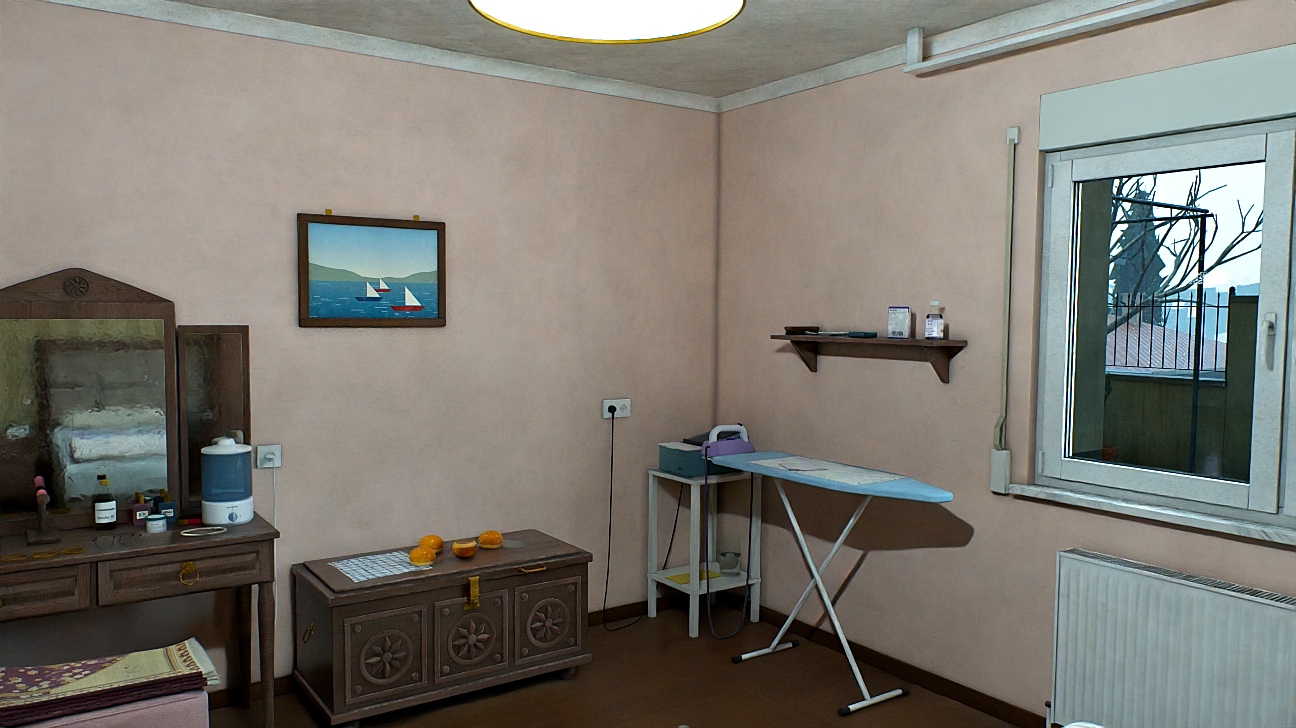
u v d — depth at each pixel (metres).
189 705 2.562
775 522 4.476
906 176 3.770
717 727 3.384
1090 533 3.171
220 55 3.394
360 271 3.715
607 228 4.391
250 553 3.124
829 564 4.189
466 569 3.507
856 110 3.979
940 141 3.629
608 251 4.401
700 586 4.378
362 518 3.794
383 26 3.525
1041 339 3.349
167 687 2.549
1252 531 2.707
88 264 3.194
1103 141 3.105
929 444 3.715
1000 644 3.474
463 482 4.041
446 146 3.910
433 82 3.862
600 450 4.438
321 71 3.602
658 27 1.752
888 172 3.845
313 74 3.585
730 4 1.622
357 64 3.679
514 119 4.083
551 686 3.741
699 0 1.696
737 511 4.708
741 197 4.612
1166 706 2.852
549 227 4.213
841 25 3.467
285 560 3.628
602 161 4.354
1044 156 3.312
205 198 3.392
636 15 1.760
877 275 3.910
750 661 4.025
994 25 3.387
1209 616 2.744
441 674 3.450
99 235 3.208
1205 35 2.824
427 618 3.406
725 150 4.703
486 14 1.619
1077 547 3.211
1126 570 2.941
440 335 3.942
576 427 4.354
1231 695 2.702
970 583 3.575
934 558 3.711
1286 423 2.715
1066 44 3.191
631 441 4.539
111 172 3.218
